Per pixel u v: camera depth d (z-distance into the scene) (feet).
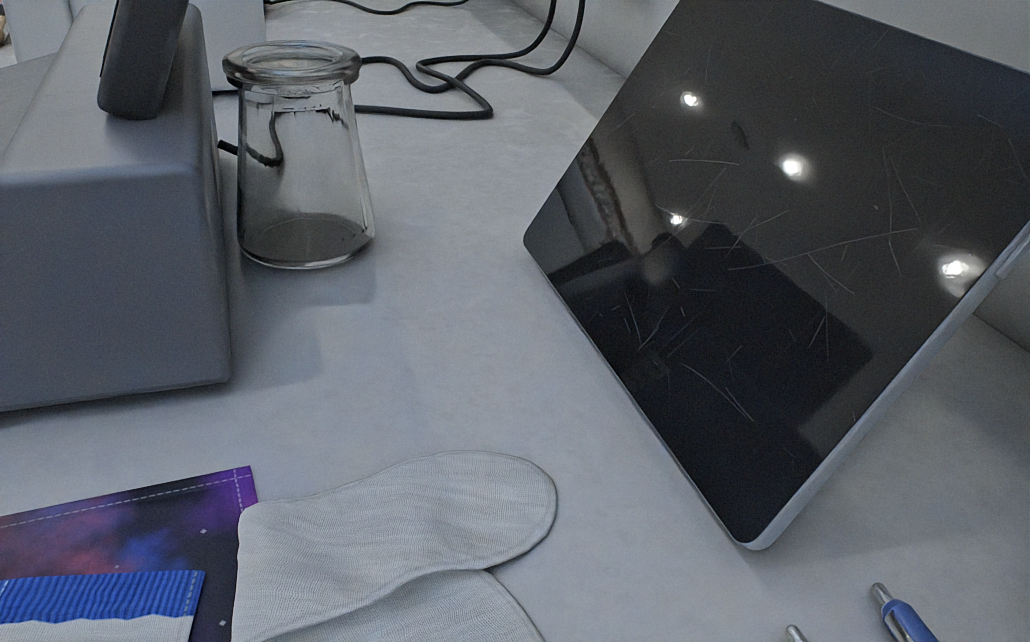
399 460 1.131
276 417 1.201
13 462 1.104
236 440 1.156
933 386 1.318
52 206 1.041
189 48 1.539
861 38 1.118
